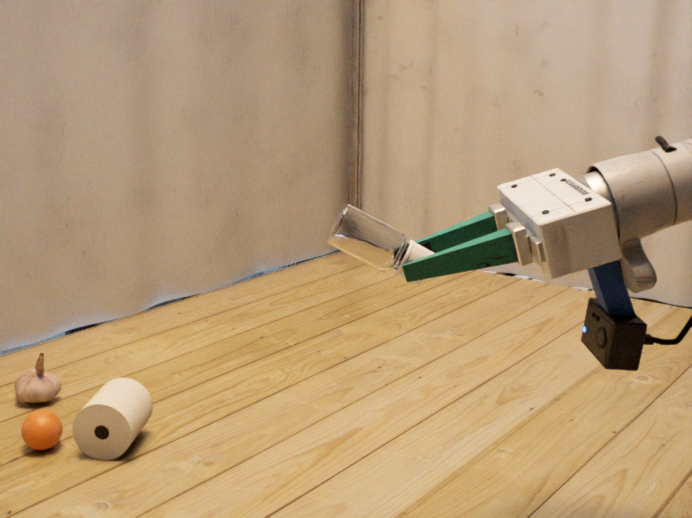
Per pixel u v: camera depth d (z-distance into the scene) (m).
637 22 1.571
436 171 1.872
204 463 1.018
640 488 0.972
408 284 1.741
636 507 0.933
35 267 1.381
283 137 1.802
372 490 0.962
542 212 0.748
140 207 1.527
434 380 1.266
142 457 1.031
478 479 0.988
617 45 1.605
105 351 1.366
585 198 0.750
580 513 0.920
